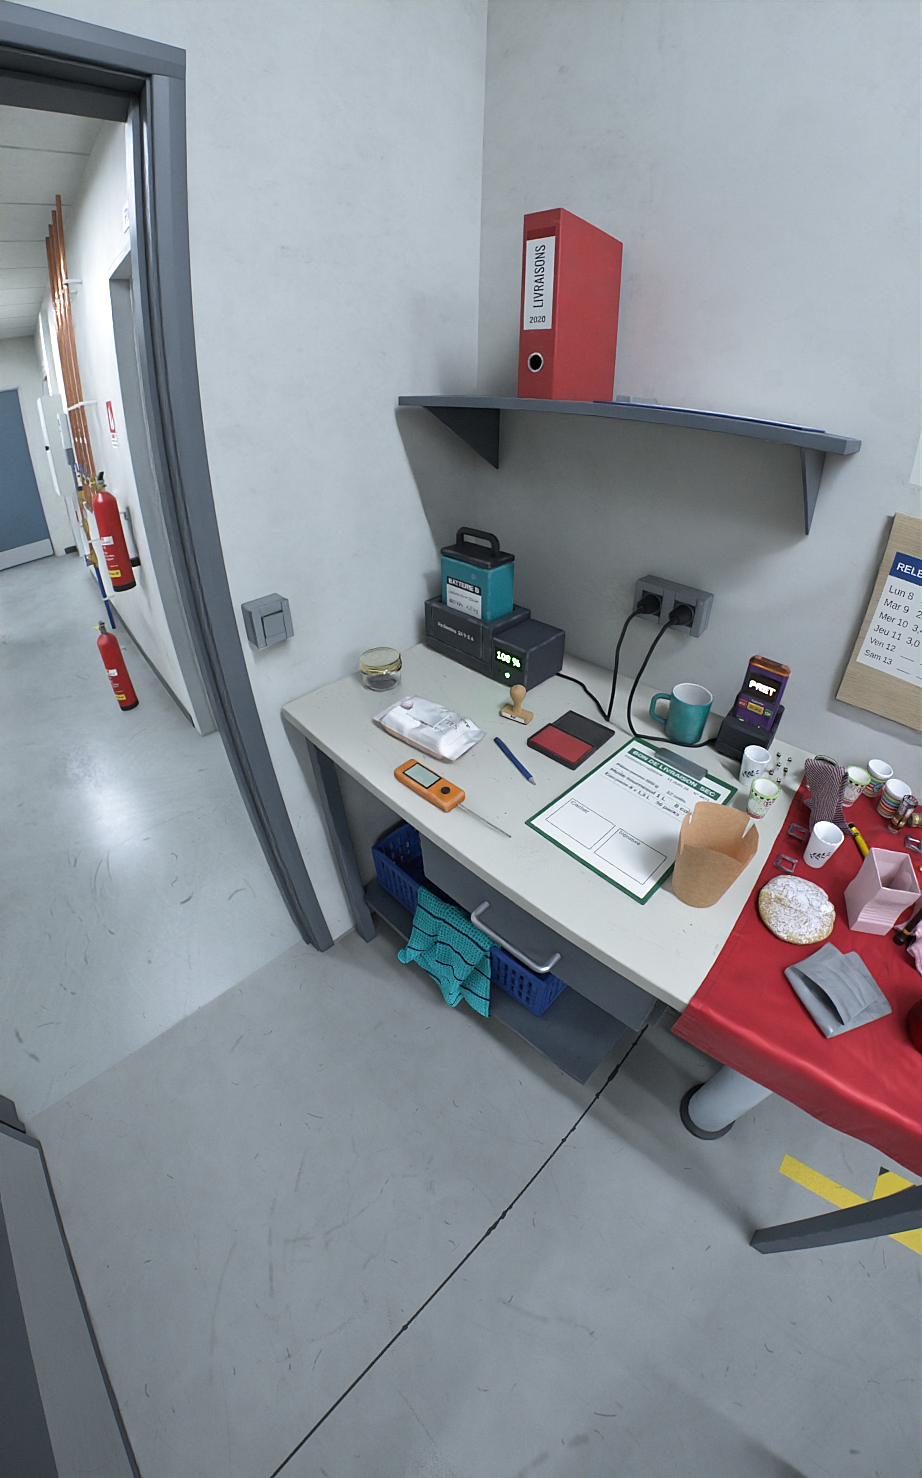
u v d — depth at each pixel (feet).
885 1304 1.851
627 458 3.258
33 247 6.044
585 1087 3.571
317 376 2.828
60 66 1.188
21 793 5.941
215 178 1.880
